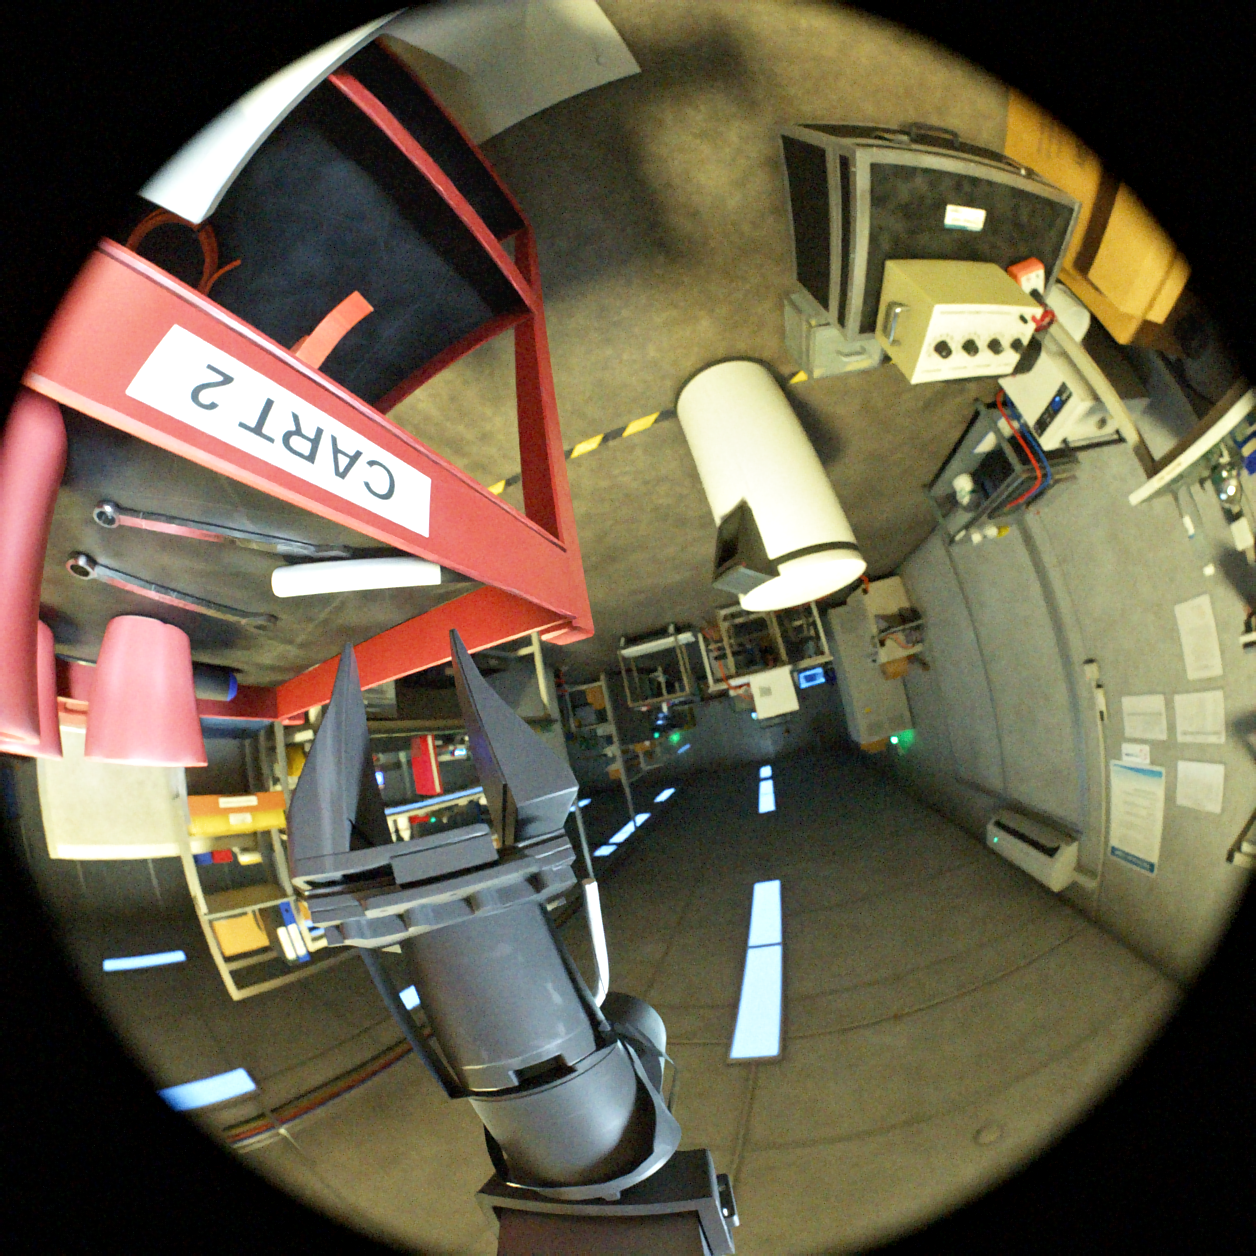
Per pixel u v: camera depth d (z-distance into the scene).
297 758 1.236
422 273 0.225
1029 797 1.681
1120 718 0.848
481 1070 0.054
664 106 0.231
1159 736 0.556
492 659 2.895
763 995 1.680
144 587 0.090
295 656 0.261
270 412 0.056
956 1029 0.756
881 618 3.585
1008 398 0.950
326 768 0.084
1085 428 0.577
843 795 5.526
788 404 0.920
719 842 5.114
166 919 1.376
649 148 0.326
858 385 1.047
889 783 5.224
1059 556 1.225
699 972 2.168
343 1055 0.966
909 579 3.388
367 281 0.207
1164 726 0.530
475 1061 0.056
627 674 6.215
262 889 0.967
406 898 0.070
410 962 0.077
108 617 0.088
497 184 0.288
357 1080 0.682
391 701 1.609
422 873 0.077
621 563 2.241
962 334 0.378
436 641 0.241
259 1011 0.986
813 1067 0.967
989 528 1.523
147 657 0.109
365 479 0.087
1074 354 0.366
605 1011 0.117
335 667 0.285
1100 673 1.009
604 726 6.473
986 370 0.449
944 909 1.803
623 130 0.282
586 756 12.253
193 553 0.100
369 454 0.089
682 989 1.992
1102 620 0.966
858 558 0.792
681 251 0.579
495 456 1.147
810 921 2.450
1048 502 1.098
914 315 0.398
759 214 0.479
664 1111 0.056
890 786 5.068
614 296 0.683
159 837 0.614
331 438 0.076
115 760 0.069
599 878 4.034
